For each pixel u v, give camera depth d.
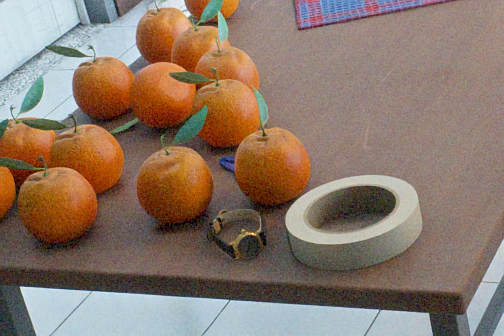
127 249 1.152
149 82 1.332
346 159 1.242
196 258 1.119
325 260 1.065
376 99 1.354
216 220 1.149
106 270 1.125
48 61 3.702
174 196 1.150
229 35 1.588
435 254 1.064
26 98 1.293
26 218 1.159
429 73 1.392
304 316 2.344
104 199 1.246
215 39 1.432
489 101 1.307
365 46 1.488
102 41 3.792
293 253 1.100
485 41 1.446
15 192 1.244
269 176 1.152
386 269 1.056
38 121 1.222
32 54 3.730
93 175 1.232
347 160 1.240
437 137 1.253
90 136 1.237
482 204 1.125
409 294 1.024
